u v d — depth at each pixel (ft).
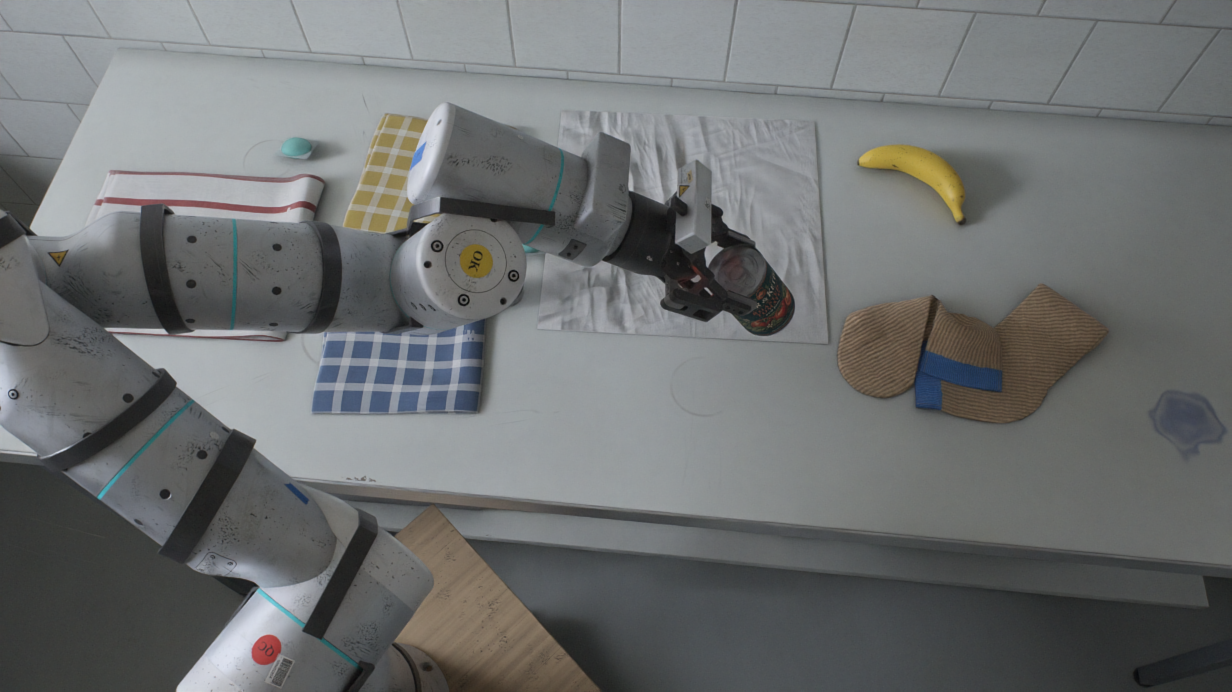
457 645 3.701
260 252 2.661
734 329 3.690
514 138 2.699
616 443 3.460
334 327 2.841
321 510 2.536
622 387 3.573
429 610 3.768
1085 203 3.993
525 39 4.179
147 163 4.116
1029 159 4.112
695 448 3.450
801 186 4.036
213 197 3.993
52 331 2.262
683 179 2.882
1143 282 3.797
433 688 3.518
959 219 3.912
